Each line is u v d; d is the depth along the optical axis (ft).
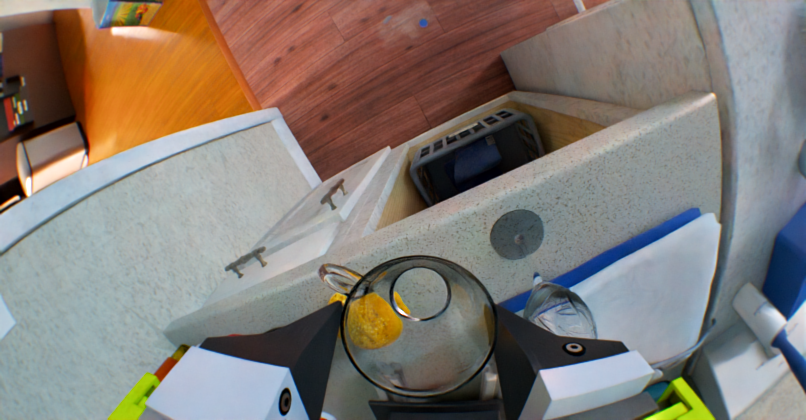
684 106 0.526
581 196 0.662
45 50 2.239
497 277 0.791
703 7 0.377
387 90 3.352
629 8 0.710
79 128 3.664
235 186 2.434
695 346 0.759
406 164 3.019
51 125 2.890
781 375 0.431
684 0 0.434
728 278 0.713
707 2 0.352
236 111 3.574
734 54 0.384
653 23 0.636
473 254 0.762
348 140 3.673
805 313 0.453
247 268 1.611
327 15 2.958
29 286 0.492
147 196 1.498
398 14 2.921
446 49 3.073
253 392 0.185
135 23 2.584
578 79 1.500
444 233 0.741
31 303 0.476
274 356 0.240
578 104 1.366
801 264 0.407
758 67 0.365
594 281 0.649
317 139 3.695
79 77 3.201
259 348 0.248
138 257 1.299
